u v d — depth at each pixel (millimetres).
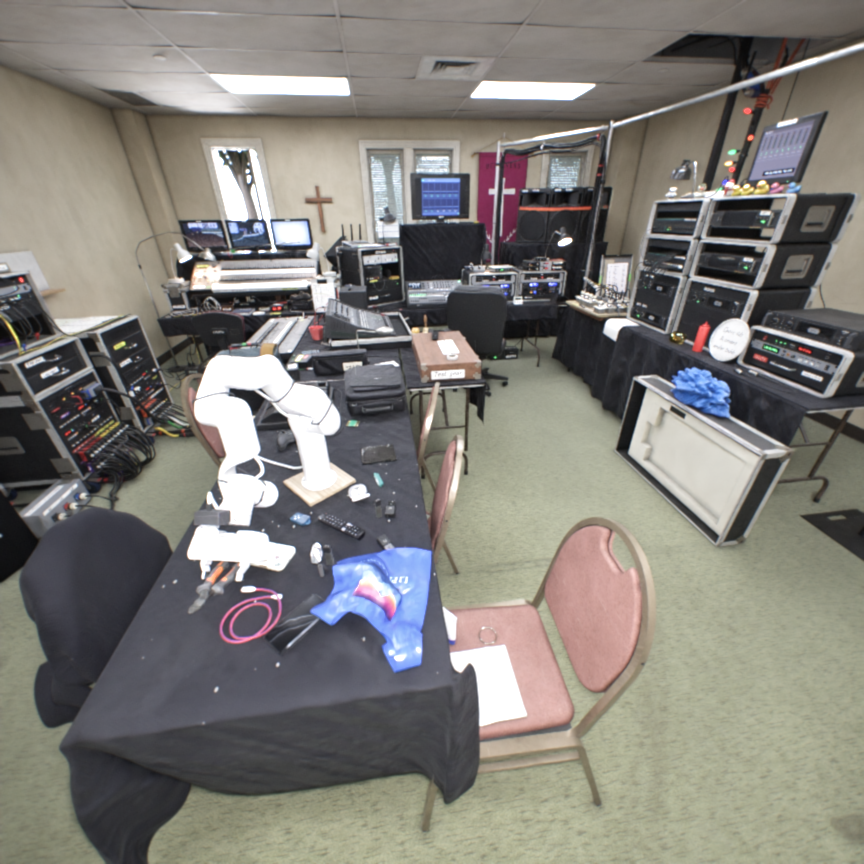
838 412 3165
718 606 1792
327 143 4948
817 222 2029
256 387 1012
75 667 916
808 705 1430
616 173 5330
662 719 1397
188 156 4822
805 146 1982
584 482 2627
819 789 1223
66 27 2470
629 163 5263
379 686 812
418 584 1021
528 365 4657
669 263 2804
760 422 2015
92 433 2583
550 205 4908
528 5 2307
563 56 3069
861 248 2927
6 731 1393
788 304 2247
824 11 2426
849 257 3006
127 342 2913
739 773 1260
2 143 3000
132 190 4572
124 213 4392
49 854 1121
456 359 2298
